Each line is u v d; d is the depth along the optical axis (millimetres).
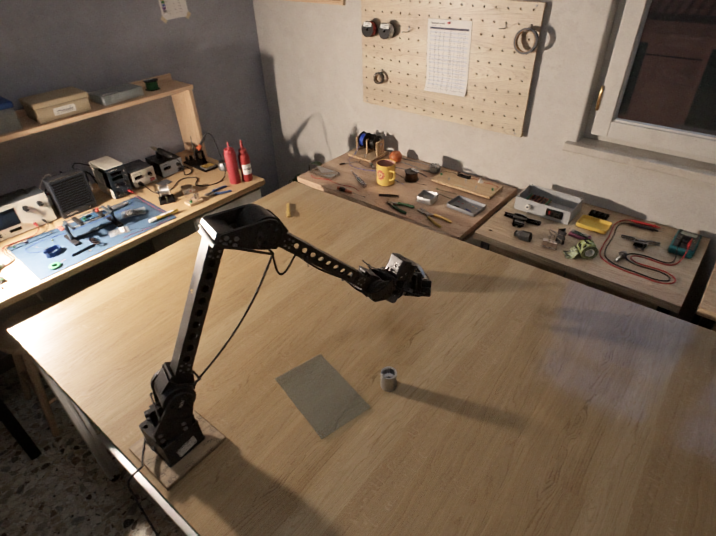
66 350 1304
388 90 2296
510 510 914
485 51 1897
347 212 1879
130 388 1188
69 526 1711
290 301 1444
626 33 1608
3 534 1695
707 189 1643
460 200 2033
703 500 917
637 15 1565
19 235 1938
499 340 1283
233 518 918
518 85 1875
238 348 1289
